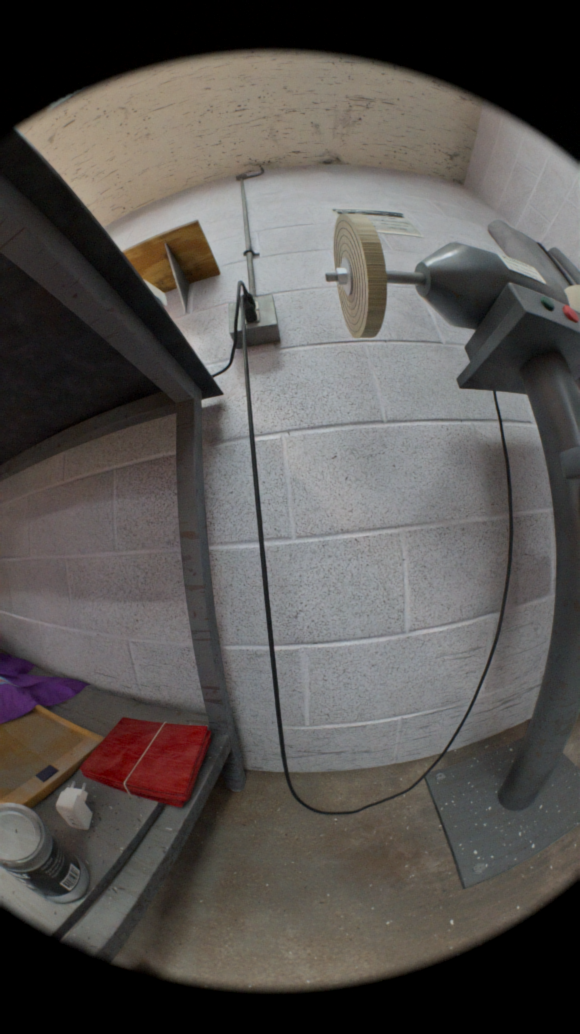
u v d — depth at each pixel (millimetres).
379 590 456
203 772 296
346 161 501
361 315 274
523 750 196
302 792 386
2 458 523
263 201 563
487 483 428
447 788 282
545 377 198
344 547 471
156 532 531
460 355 444
